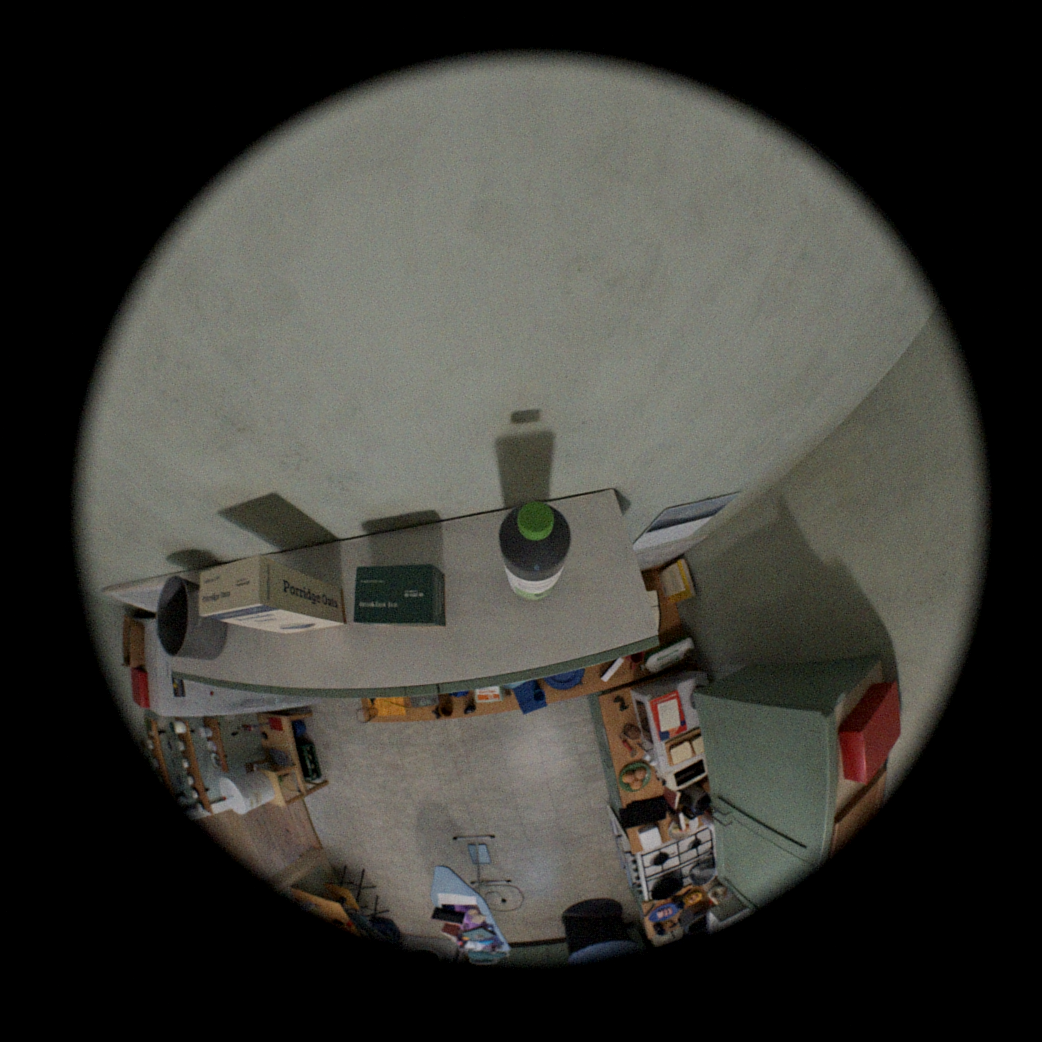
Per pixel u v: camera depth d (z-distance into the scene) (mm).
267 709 1405
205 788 680
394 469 414
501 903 1247
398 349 248
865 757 250
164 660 708
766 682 760
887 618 420
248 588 292
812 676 595
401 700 1458
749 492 890
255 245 107
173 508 305
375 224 139
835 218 112
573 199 152
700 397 401
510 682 470
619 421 425
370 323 215
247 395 222
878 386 392
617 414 410
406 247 164
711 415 448
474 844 1605
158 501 273
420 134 86
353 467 385
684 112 70
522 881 1410
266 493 372
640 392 375
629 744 1365
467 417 358
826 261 169
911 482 349
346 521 513
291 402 256
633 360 321
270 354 198
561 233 179
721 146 91
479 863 1500
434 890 863
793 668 743
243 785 923
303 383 242
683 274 218
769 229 156
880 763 223
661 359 324
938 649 222
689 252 195
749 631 1070
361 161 90
